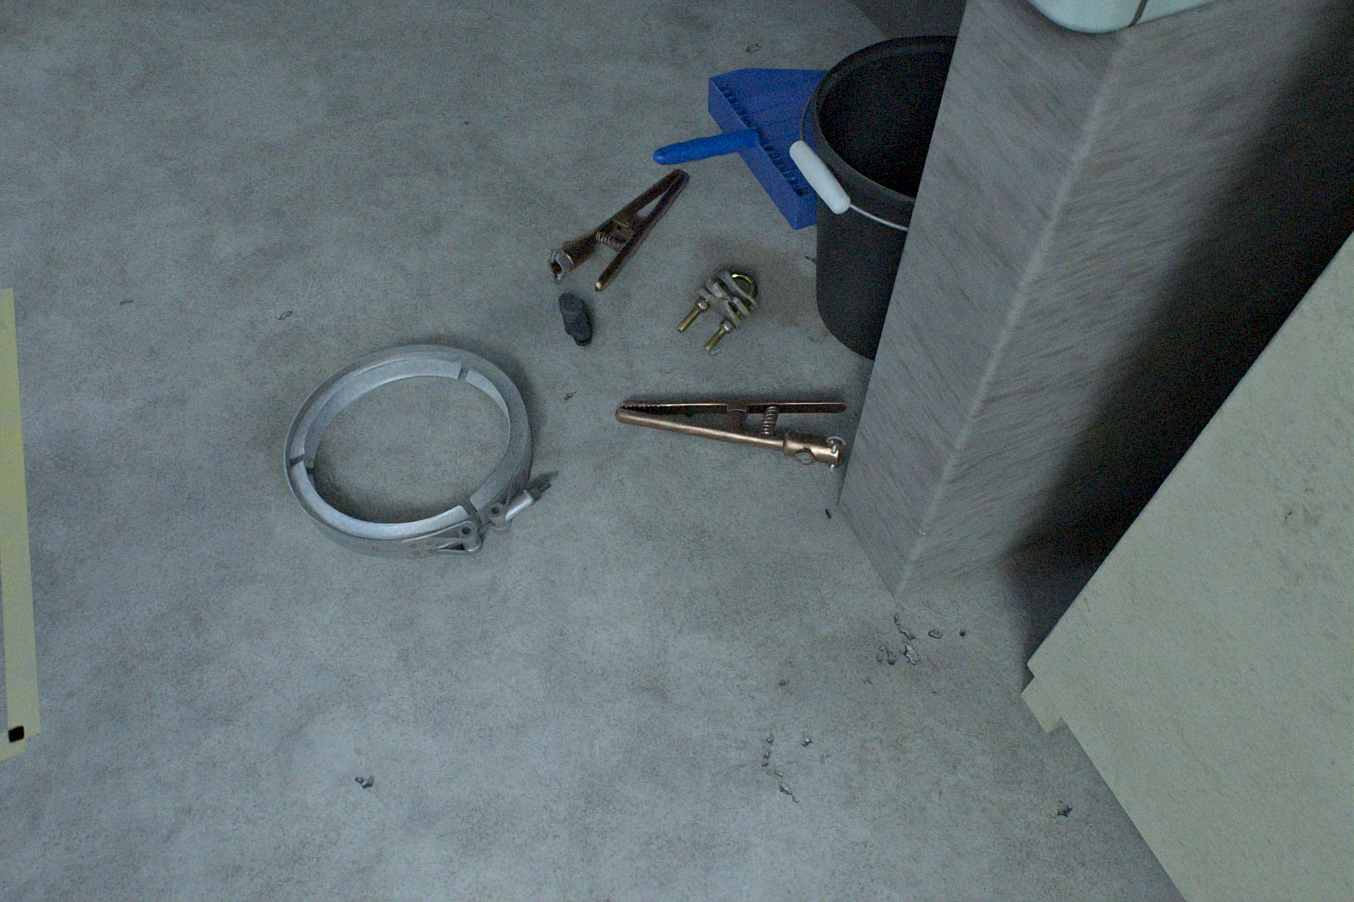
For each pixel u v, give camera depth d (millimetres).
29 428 950
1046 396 647
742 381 990
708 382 989
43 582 855
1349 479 412
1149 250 552
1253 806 540
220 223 1117
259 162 1179
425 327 1029
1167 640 562
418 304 1048
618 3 1382
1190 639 543
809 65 1300
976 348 592
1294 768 500
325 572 862
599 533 887
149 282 1063
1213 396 781
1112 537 889
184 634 828
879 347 713
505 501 892
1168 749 596
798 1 1388
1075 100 446
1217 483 484
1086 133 448
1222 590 506
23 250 1090
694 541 883
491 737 779
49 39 1321
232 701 794
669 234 1113
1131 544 563
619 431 953
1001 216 526
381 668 812
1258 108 487
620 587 856
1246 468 463
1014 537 845
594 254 1093
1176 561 532
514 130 1218
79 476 918
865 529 854
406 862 725
